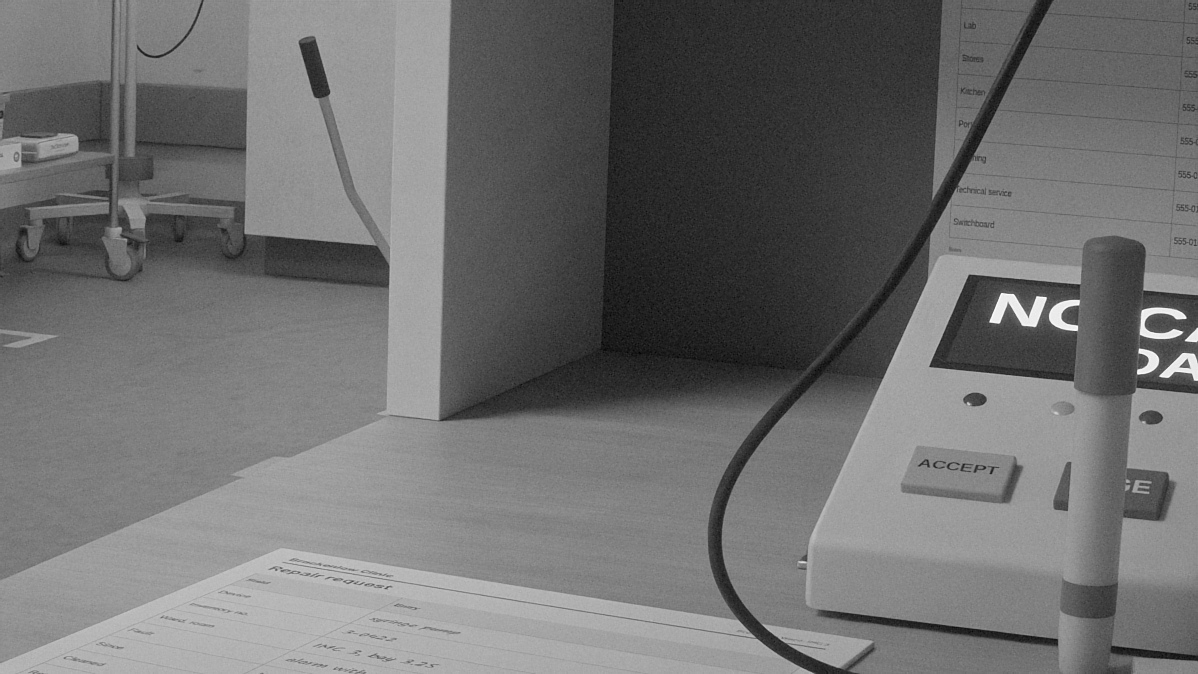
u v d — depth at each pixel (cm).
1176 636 79.3
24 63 658.0
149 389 487.0
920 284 122.7
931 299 94.0
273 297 594.8
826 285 124.3
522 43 115.3
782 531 94.3
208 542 89.7
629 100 126.3
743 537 93.2
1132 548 80.7
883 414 88.3
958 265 95.8
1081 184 119.3
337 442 106.1
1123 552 80.6
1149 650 80.7
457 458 104.0
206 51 679.6
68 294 589.3
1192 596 79.0
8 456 428.1
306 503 95.8
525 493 98.6
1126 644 79.9
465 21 109.2
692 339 127.1
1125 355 75.4
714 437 109.6
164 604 81.2
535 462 103.8
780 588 86.7
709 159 125.4
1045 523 82.3
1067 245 119.9
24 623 79.2
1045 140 119.5
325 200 611.8
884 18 121.3
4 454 429.4
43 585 83.5
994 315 92.5
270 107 613.0
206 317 565.8
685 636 80.0
